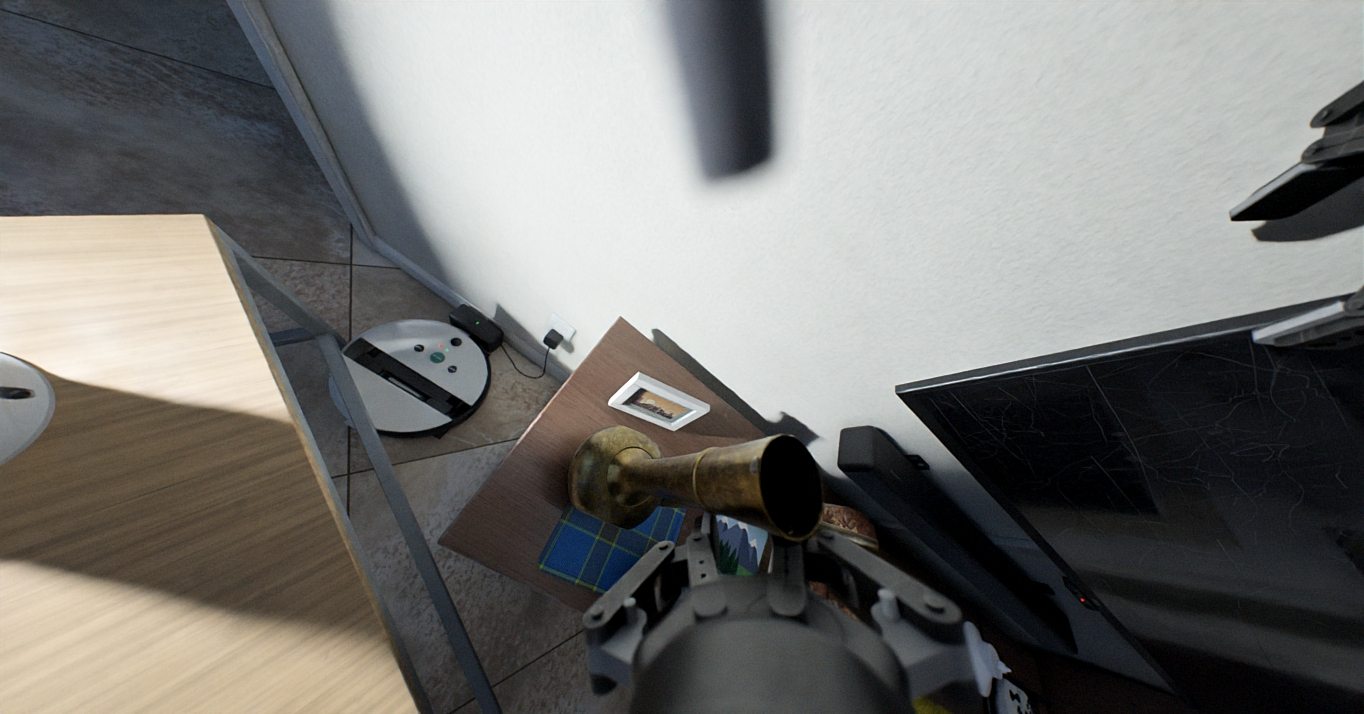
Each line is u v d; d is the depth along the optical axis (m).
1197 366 0.200
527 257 0.595
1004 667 0.573
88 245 0.330
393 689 0.344
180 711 0.275
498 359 0.964
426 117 0.439
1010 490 0.367
